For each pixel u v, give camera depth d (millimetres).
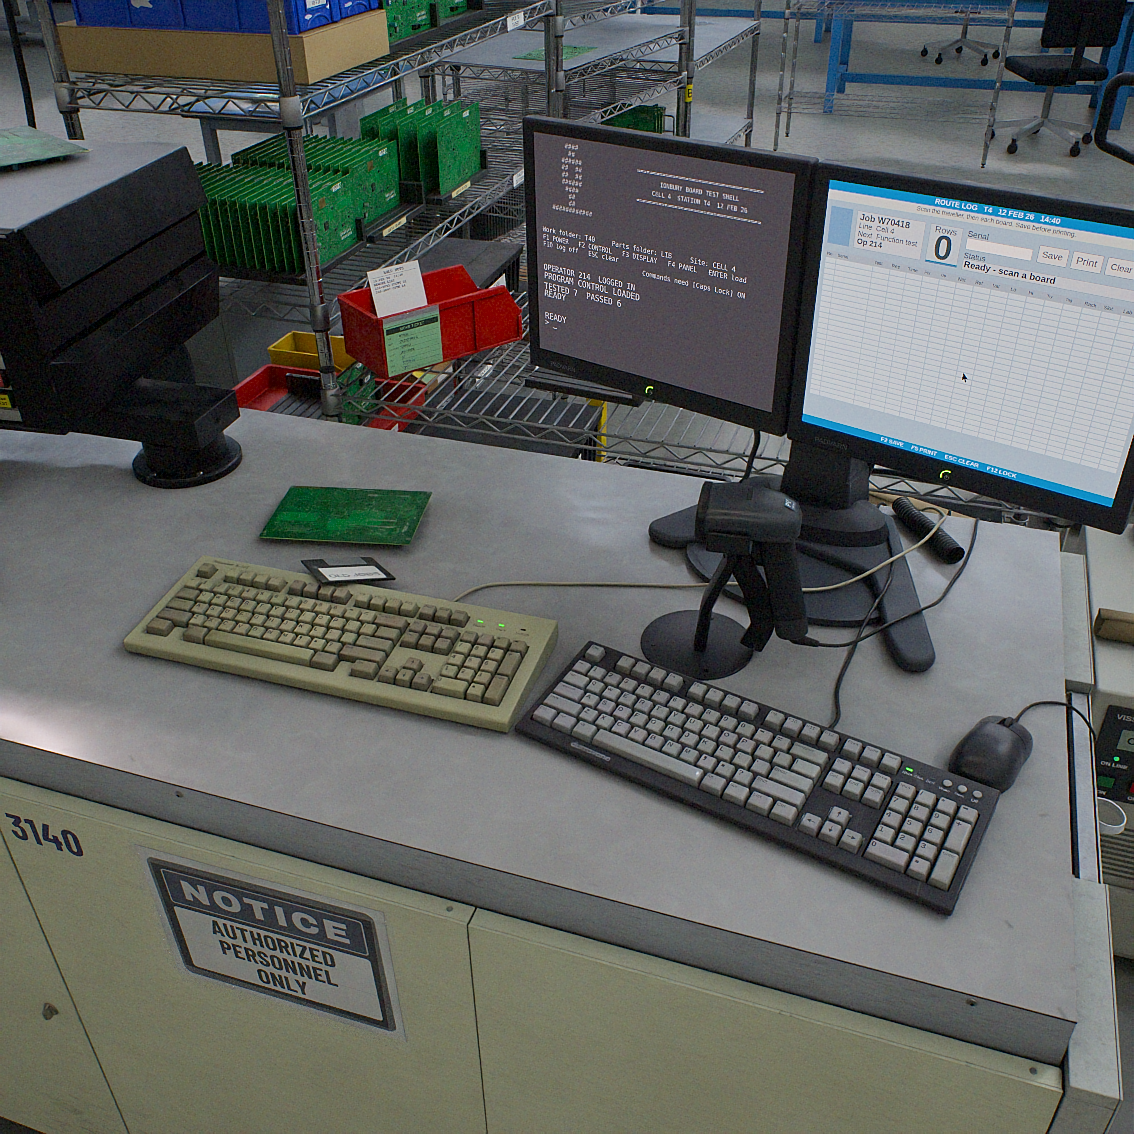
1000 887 979
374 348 1855
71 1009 1385
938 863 975
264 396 2478
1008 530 1461
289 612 1275
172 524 1500
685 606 1331
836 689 1196
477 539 1459
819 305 1202
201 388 1618
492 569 1401
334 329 2806
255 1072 1317
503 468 1616
